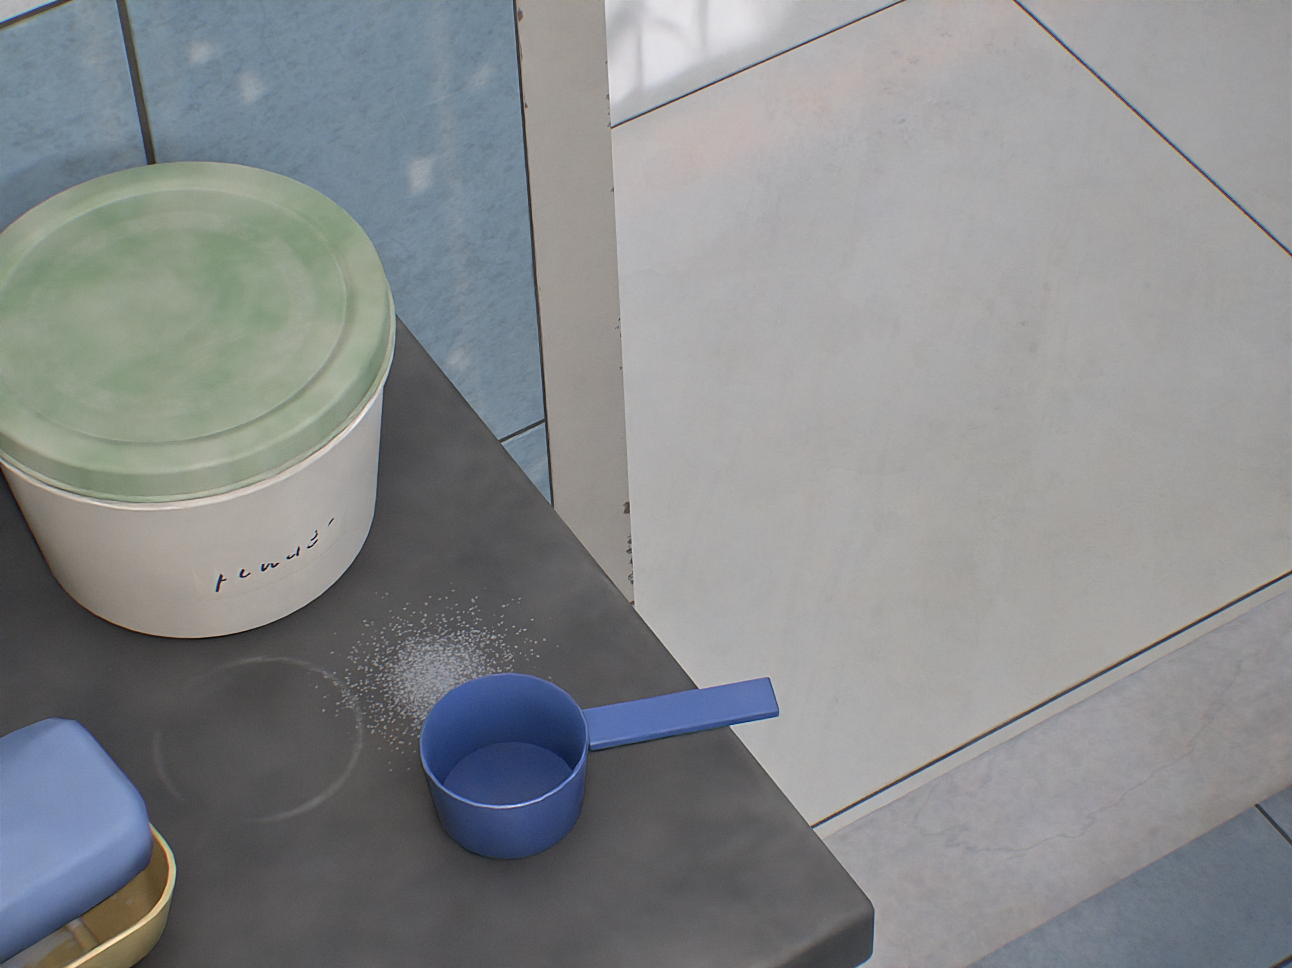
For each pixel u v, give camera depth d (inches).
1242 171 91.50
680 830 40.60
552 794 39.48
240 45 44.93
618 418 54.99
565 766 41.20
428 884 40.17
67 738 39.20
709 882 40.08
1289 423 85.21
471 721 41.03
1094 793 77.14
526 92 48.76
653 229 90.61
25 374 40.78
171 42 44.23
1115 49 95.01
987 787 77.34
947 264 89.40
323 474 41.13
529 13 47.74
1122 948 74.75
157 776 41.37
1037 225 90.30
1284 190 90.95
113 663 42.59
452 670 42.36
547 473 54.68
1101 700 78.94
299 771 41.36
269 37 45.13
